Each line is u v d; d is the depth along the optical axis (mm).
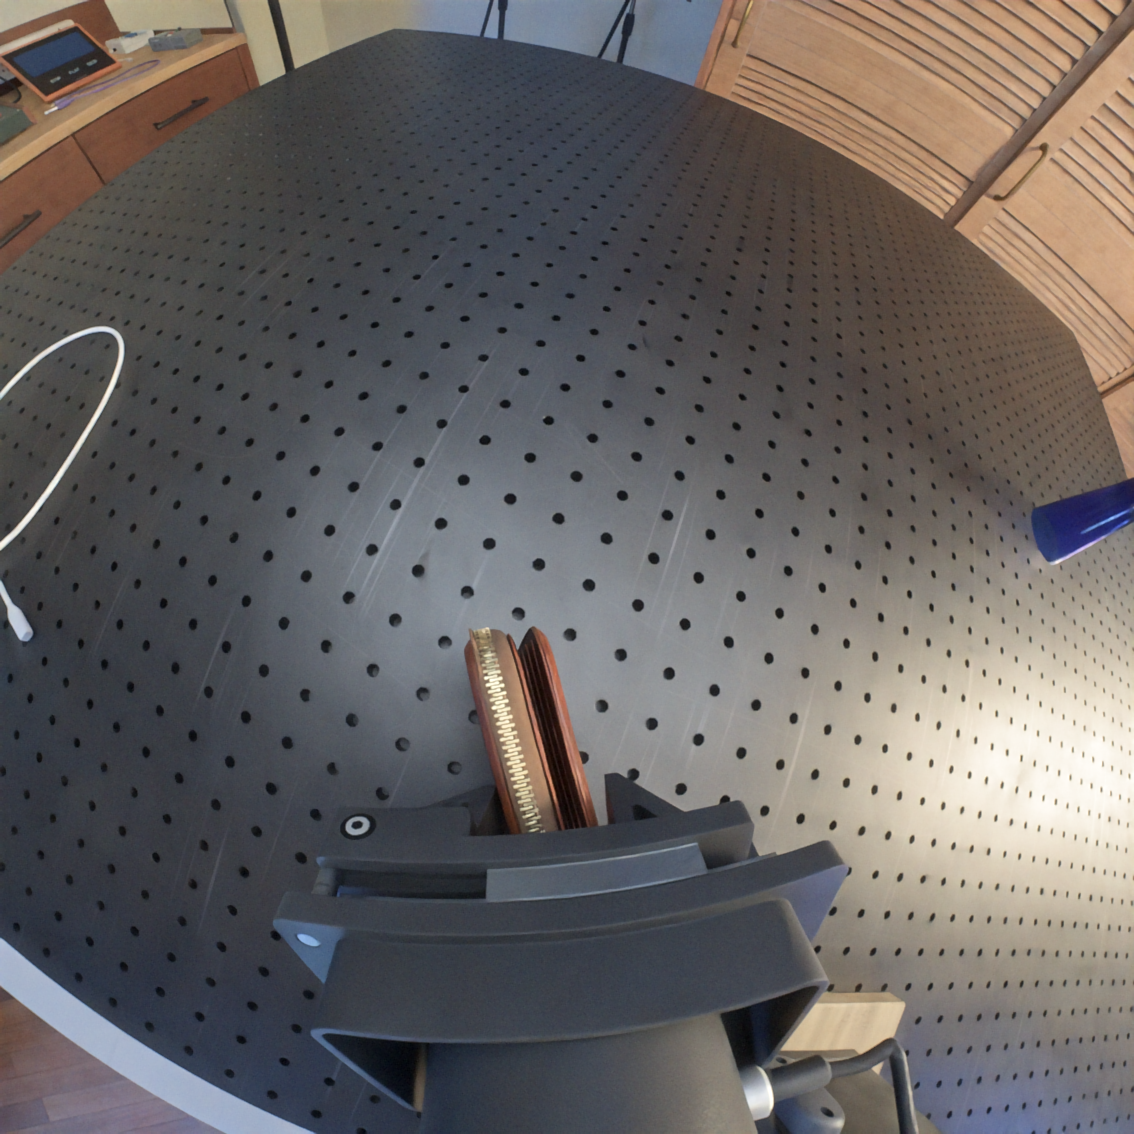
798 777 216
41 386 221
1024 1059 159
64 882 137
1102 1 295
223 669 193
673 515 249
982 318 418
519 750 121
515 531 235
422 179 322
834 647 240
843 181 468
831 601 249
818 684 233
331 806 184
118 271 259
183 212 288
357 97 383
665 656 226
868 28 509
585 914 64
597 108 419
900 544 270
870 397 308
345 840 81
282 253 281
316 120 356
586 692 217
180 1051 121
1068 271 674
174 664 190
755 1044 66
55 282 248
